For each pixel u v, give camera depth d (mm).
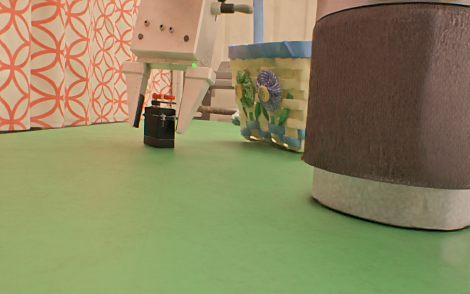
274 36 2296
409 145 154
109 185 198
